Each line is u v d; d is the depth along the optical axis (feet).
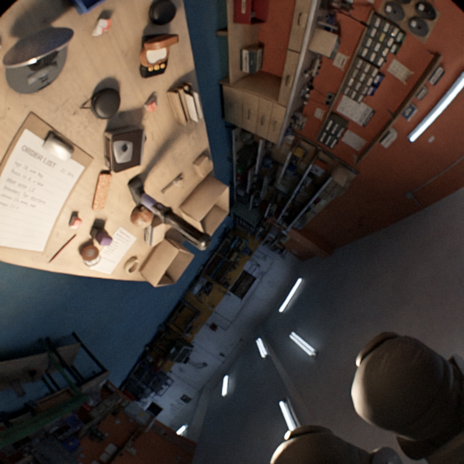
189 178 2.866
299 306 14.112
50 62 0.363
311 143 7.158
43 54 0.213
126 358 13.793
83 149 1.067
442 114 2.213
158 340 18.406
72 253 1.498
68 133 0.860
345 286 9.286
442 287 3.042
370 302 6.351
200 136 2.389
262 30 3.584
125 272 2.688
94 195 1.431
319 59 3.452
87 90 0.764
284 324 14.455
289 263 22.367
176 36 0.737
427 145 3.435
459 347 1.539
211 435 8.718
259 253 22.736
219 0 2.169
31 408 2.622
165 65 1.067
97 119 1.010
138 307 10.685
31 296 2.982
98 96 0.826
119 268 2.478
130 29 0.614
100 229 1.692
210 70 4.377
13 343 2.310
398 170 5.183
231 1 2.044
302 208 11.754
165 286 13.292
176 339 19.587
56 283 3.850
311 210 11.862
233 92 5.125
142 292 10.106
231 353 19.757
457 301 2.267
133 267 2.773
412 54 1.561
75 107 0.776
